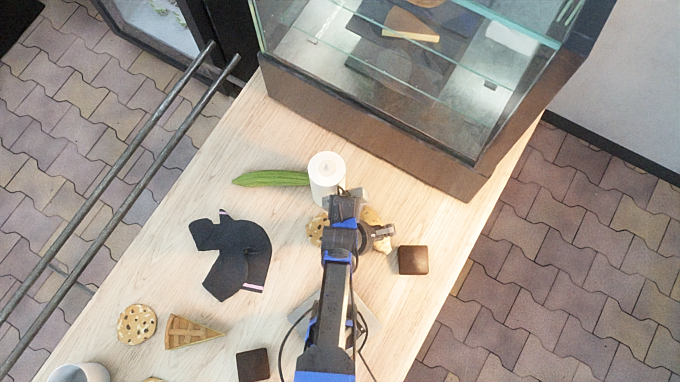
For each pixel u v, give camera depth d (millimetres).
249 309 1111
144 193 2140
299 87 1097
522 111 740
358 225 977
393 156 1146
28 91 2292
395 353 1080
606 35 1647
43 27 2393
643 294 1989
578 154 2167
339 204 901
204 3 1658
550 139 2190
